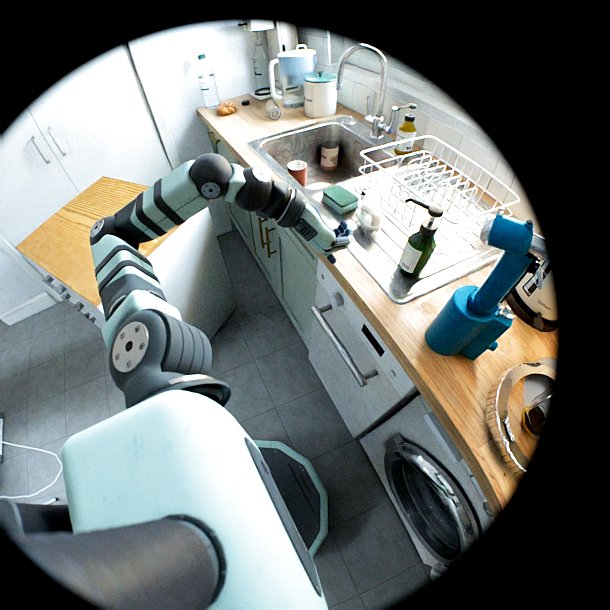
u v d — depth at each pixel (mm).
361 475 1195
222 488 199
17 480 1402
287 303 1460
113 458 215
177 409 232
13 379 1779
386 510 1103
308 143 1124
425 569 944
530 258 294
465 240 654
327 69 1129
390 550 1019
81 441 226
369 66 978
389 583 949
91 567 72
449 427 463
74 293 1046
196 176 393
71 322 1958
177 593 101
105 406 1569
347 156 1109
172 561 111
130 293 344
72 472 213
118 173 1545
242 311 1764
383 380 717
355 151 1050
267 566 172
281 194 428
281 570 174
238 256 2026
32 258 1127
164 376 272
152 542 115
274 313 1718
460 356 506
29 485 1380
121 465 211
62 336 1903
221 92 1384
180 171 409
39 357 1840
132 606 72
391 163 904
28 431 1556
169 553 114
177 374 290
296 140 1098
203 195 416
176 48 1127
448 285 591
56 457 1448
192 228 1145
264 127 1136
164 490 197
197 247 1224
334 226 738
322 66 1147
